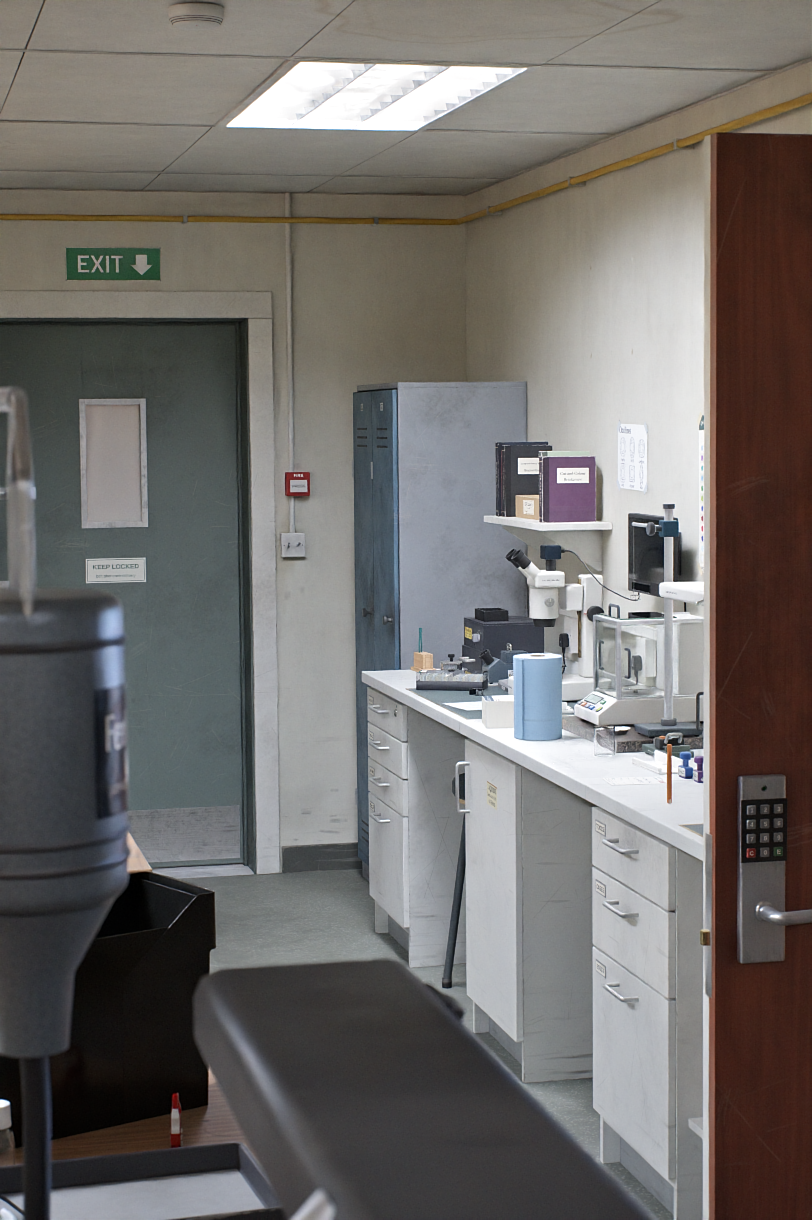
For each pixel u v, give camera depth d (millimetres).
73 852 850
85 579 8294
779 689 2973
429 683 6780
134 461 8321
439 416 7541
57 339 8203
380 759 7141
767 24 4765
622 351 6627
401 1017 690
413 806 6857
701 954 4559
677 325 6167
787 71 5381
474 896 6038
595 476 6808
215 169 7406
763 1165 3021
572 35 4881
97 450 8287
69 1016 886
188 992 2650
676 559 6047
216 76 5411
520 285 7653
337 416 8284
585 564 6483
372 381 8304
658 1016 4611
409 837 6862
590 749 5539
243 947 7180
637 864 4714
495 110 6053
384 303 8292
